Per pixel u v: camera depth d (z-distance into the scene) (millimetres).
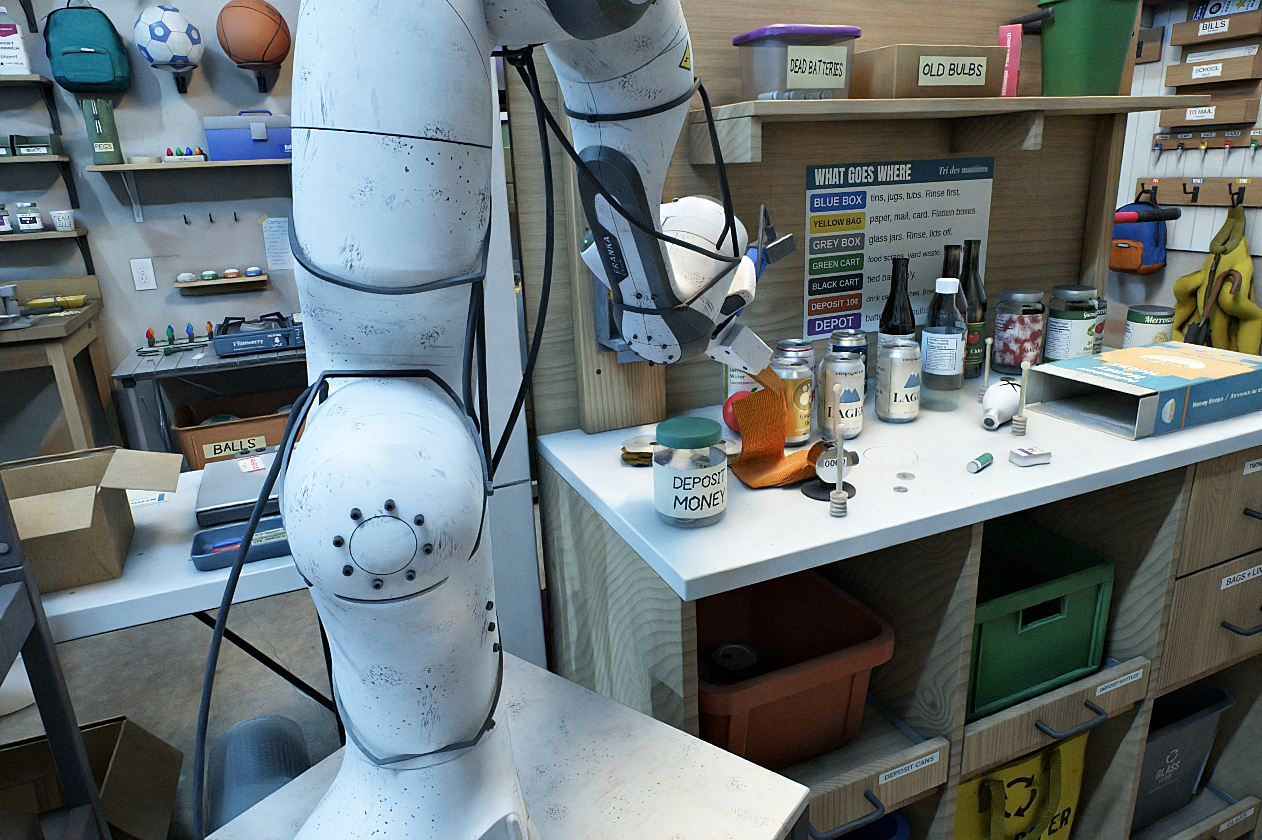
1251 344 2870
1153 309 1504
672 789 676
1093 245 1620
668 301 738
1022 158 1520
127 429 3119
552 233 535
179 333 3107
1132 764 1285
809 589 1238
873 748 1131
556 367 1250
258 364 2729
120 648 2367
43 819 1109
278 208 3134
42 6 2695
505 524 1239
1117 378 1189
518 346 1175
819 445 994
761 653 1352
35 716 2076
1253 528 1242
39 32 2709
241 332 2779
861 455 1124
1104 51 1347
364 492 387
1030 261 1596
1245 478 1197
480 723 531
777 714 1042
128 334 3039
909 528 922
